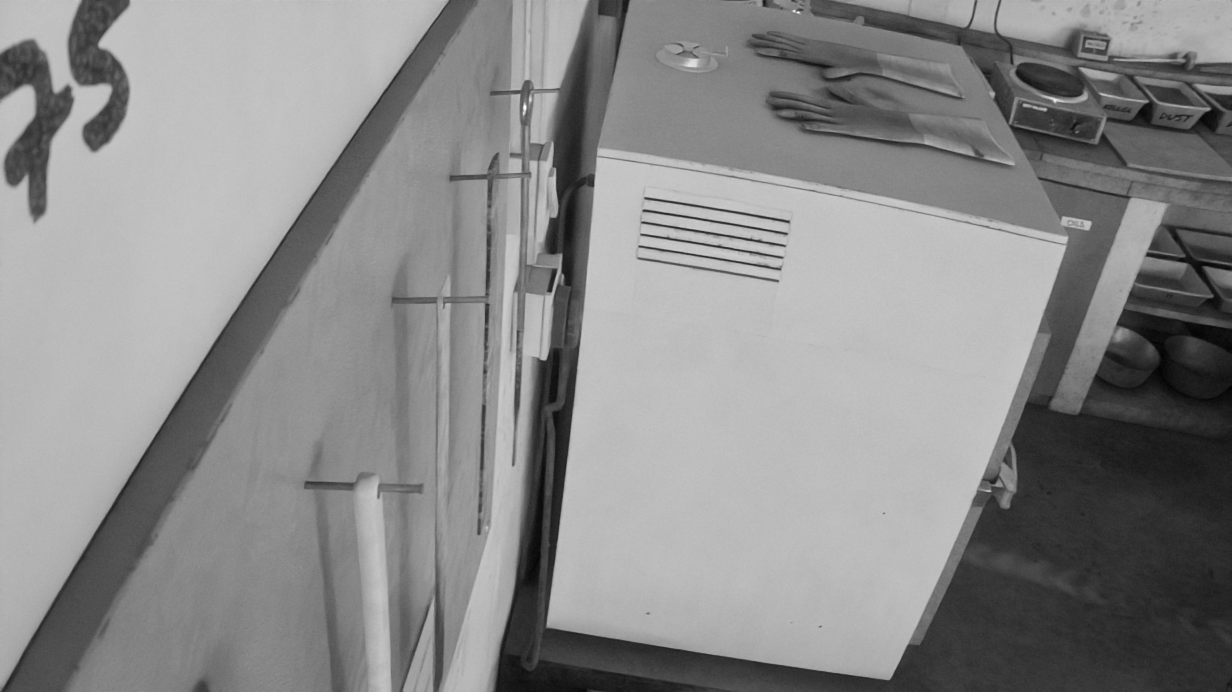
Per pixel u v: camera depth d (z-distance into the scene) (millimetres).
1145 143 2458
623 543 1643
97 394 307
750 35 1570
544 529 1468
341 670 585
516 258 1194
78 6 252
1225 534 2503
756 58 1491
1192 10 2626
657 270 1329
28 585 284
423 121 567
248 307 402
